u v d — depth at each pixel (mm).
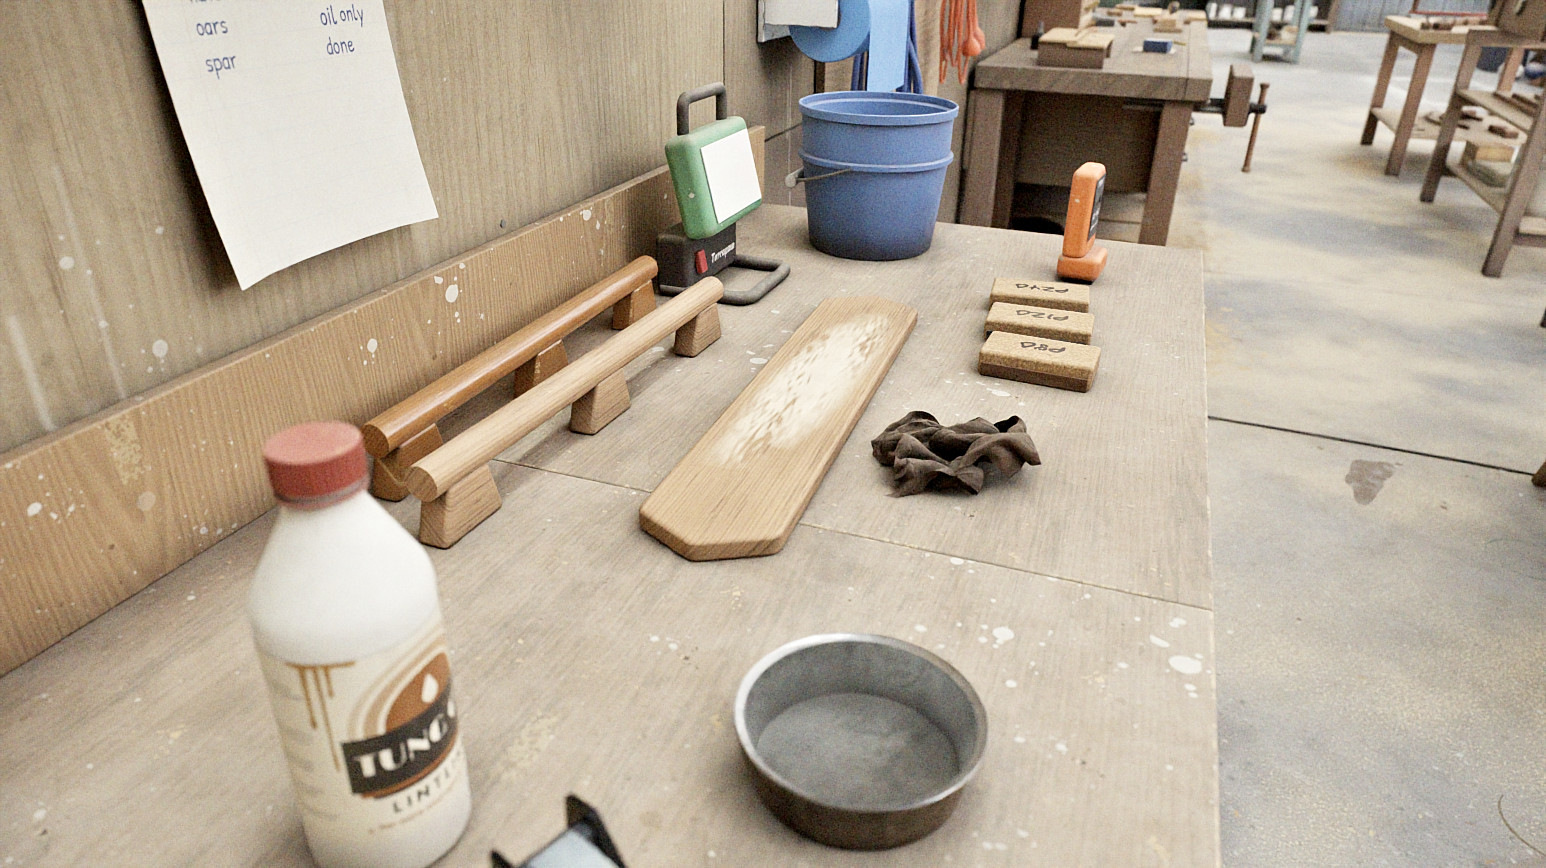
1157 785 524
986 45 3424
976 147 3301
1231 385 3149
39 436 600
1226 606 2111
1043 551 720
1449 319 3728
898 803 463
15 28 549
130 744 538
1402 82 9850
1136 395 966
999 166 3777
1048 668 606
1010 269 1320
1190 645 627
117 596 644
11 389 580
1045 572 697
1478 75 10457
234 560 694
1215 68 10643
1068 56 3119
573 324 968
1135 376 1007
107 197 614
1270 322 3669
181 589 663
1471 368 3305
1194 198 5377
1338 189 5623
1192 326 1139
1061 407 939
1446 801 1643
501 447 745
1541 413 2999
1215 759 541
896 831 474
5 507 568
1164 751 546
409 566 421
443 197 909
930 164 1286
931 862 478
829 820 470
